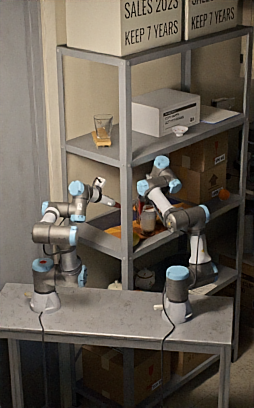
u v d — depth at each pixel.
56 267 3.268
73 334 3.184
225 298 3.407
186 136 3.590
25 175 3.549
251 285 4.582
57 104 3.461
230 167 4.566
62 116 3.470
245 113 3.846
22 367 3.854
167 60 3.958
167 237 3.635
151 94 3.752
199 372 4.150
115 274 4.084
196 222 3.199
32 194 3.610
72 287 3.513
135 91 3.840
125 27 3.155
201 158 3.861
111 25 3.163
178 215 3.163
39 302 3.300
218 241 4.635
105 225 3.739
